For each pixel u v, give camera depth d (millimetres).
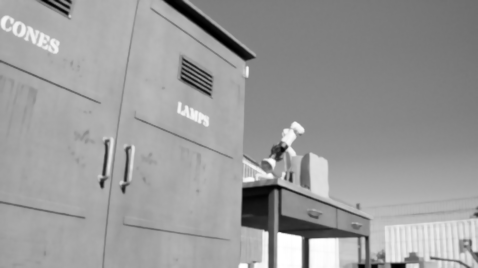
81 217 1071
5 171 904
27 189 948
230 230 1640
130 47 1322
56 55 1072
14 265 883
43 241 961
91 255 1077
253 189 2134
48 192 997
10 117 934
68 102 1089
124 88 1275
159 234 1309
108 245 1132
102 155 1165
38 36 1027
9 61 943
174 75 1491
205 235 1498
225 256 1586
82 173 1097
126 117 1266
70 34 1120
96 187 1130
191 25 1622
